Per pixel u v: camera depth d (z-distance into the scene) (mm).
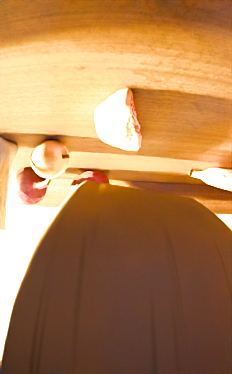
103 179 362
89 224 64
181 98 142
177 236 68
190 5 64
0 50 91
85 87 135
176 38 86
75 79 125
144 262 57
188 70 110
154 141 232
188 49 92
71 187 361
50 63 108
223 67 101
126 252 58
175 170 361
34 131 212
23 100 149
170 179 442
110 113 143
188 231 71
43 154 215
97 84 131
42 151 215
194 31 79
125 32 85
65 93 142
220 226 78
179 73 114
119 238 62
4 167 230
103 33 86
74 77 123
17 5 63
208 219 81
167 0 64
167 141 229
